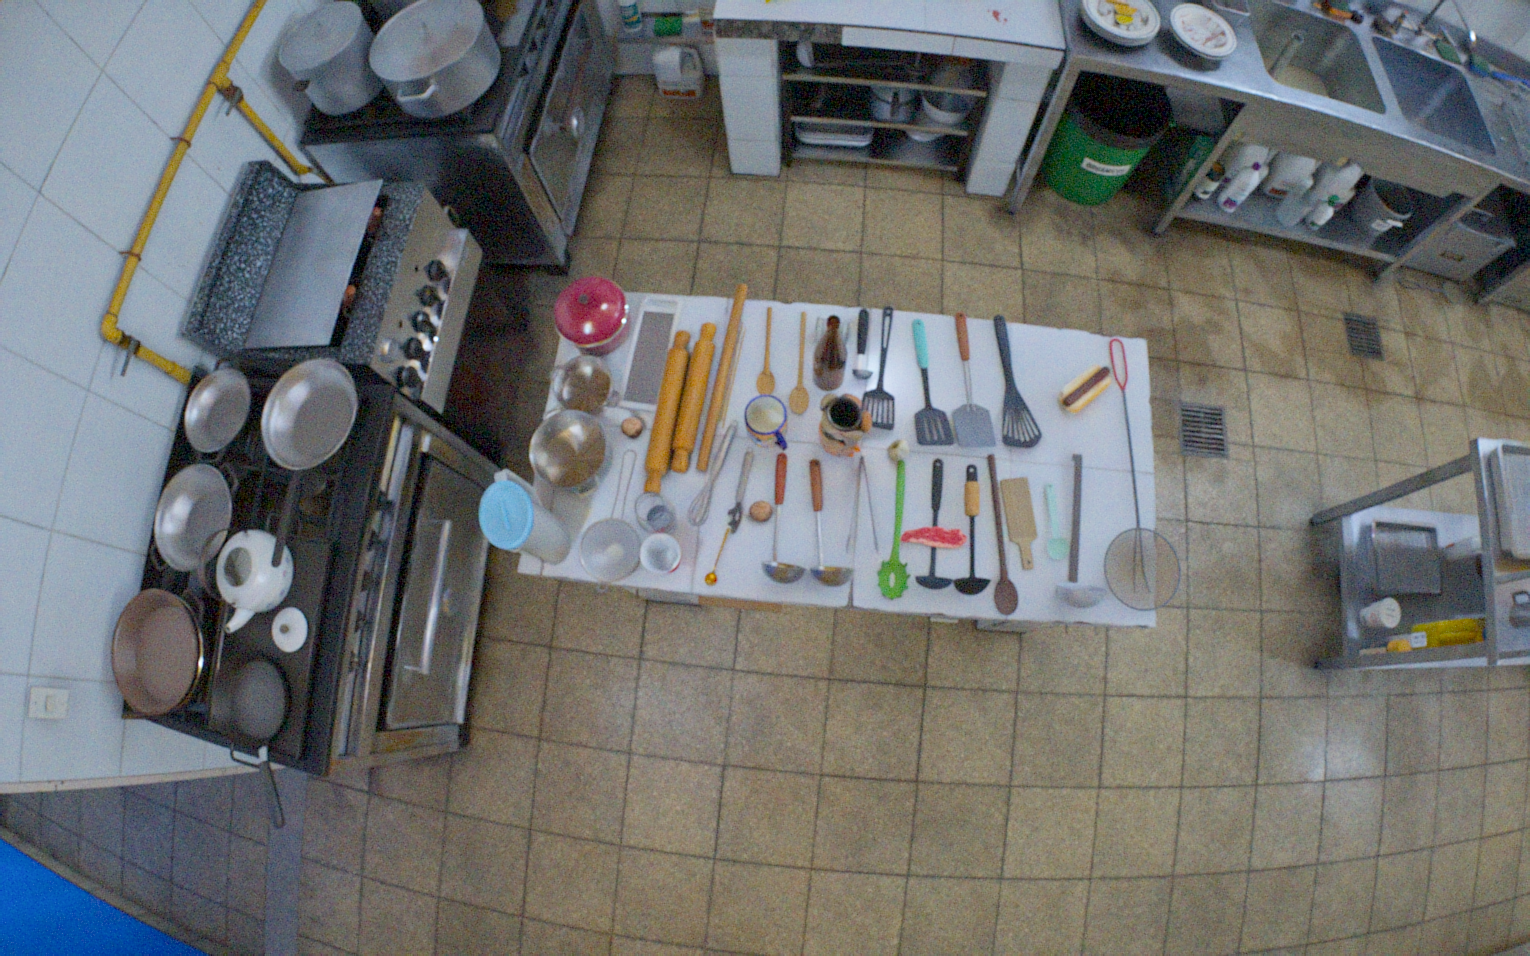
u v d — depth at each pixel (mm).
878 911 2089
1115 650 2274
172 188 1482
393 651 1792
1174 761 2166
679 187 2785
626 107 2909
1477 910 1894
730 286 2659
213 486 1585
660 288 2667
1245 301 2592
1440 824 2015
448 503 2050
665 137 2856
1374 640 2038
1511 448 1470
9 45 894
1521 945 1663
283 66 1792
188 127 1458
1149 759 2173
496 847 2170
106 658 1386
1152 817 2121
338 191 1807
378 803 2211
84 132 1165
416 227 1837
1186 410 2538
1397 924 1928
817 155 2701
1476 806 2014
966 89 2267
